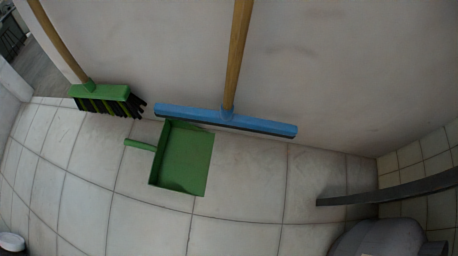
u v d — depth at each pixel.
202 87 0.402
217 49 0.284
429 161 0.299
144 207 0.498
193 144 0.597
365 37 0.174
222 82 0.375
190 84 0.395
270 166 0.593
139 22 0.224
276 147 0.623
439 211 0.189
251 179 0.570
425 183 0.140
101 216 0.458
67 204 0.442
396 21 0.114
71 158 0.519
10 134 0.475
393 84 0.231
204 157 0.584
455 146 0.166
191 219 0.502
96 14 0.186
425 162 0.320
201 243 0.473
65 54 0.209
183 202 0.521
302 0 0.161
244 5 0.145
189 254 0.454
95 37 0.240
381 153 0.576
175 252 0.451
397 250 0.187
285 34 0.227
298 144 0.636
